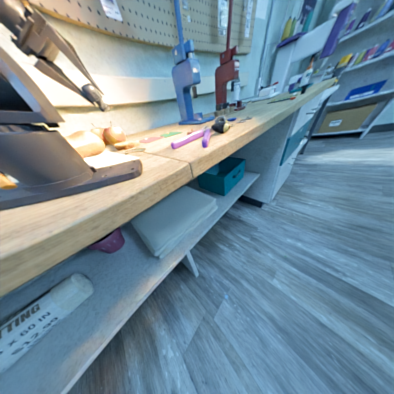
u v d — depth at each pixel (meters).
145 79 0.635
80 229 0.131
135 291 0.493
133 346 0.666
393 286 0.726
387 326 0.636
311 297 0.698
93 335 0.430
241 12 0.958
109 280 0.545
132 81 0.603
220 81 0.728
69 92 0.495
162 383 0.582
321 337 0.610
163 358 0.620
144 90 0.643
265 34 1.267
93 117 0.573
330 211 1.099
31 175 0.155
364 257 0.822
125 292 0.498
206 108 1.014
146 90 0.649
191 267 0.761
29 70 0.447
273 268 0.814
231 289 0.759
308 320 0.643
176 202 0.759
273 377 0.554
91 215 0.134
